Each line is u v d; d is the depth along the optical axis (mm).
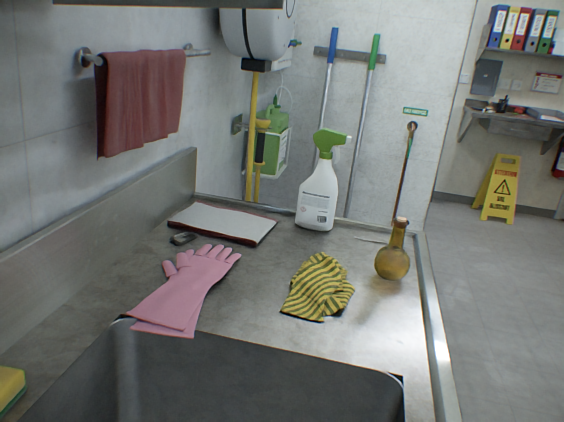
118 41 952
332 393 822
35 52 731
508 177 4183
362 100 2181
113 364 856
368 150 2253
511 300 2937
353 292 1011
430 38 2040
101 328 811
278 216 1374
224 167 1828
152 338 861
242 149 2045
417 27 2036
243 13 1328
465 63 4227
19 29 691
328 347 832
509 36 3832
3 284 704
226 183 1894
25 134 740
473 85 4204
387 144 2226
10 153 716
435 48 2049
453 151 4500
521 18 3773
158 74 1006
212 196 1432
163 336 855
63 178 854
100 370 815
